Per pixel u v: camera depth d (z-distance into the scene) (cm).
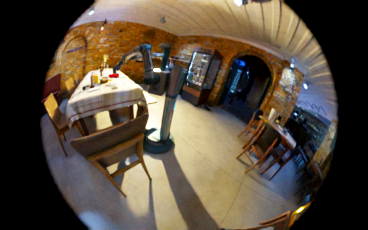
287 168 132.9
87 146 20.0
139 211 47.4
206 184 95.3
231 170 120.9
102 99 63.3
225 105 408.9
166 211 57.1
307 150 128.4
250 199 76.1
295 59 86.4
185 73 298.7
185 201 71.8
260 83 520.2
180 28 251.4
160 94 87.5
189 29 248.6
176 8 114.5
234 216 56.2
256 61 293.1
